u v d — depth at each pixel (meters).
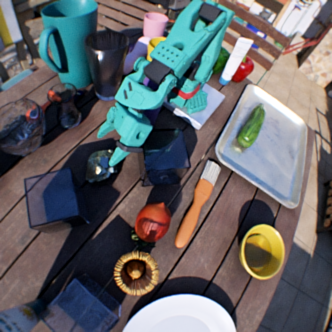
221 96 0.508
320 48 2.085
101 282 0.271
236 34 2.512
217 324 0.260
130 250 0.306
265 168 0.448
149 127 0.275
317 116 2.008
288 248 0.365
